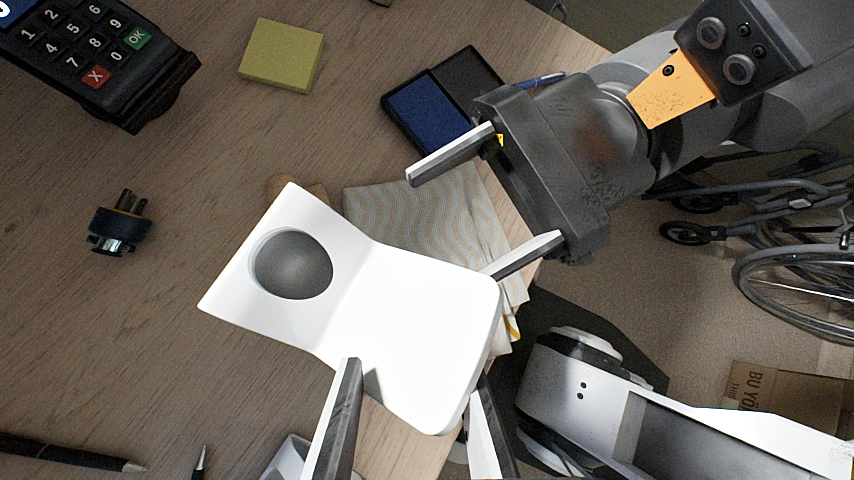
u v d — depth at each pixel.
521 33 0.418
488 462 0.090
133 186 0.320
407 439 0.304
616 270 1.165
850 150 0.898
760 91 0.121
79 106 0.330
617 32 0.941
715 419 0.338
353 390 0.119
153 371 0.290
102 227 0.274
